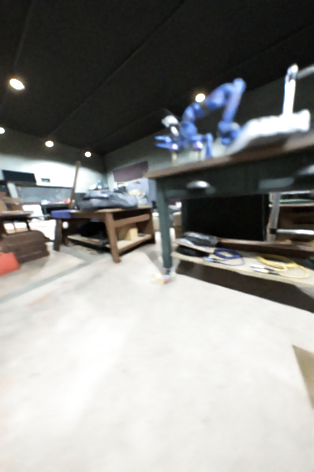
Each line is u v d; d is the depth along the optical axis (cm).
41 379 37.4
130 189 656.2
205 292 68.1
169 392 33.3
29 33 215.9
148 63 273.9
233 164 48.2
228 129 46.5
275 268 56.9
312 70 68.4
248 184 47.2
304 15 214.6
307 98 310.9
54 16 198.5
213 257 71.1
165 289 72.3
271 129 32.6
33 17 198.2
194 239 82.0
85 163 683.0
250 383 34.0
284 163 40.8
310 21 222.6
